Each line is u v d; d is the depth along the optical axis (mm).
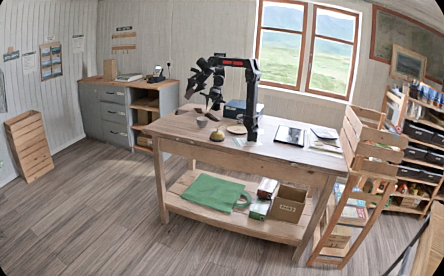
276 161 1136
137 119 2702
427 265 307
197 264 1387
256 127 1287
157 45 2510
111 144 2891
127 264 1298
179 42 2406
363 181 1443
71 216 1603
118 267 1256
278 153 1167
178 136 1289
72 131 2792
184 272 1311
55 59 2196
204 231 1692
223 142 1249
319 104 2136
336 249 1331
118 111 2538
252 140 1267
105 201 1872
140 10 2397
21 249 1082
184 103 2682
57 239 1326
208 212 1571
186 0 2181
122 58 2752
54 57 2179
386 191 971
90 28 2609
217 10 2123
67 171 2202
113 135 2724
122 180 2205
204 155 1338
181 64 2503
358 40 1781
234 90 2411
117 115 2568
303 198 1563
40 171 2011
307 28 1936
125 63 2764
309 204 1679
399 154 911
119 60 2789
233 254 1489
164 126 1406
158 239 1565
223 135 1265
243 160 1260
